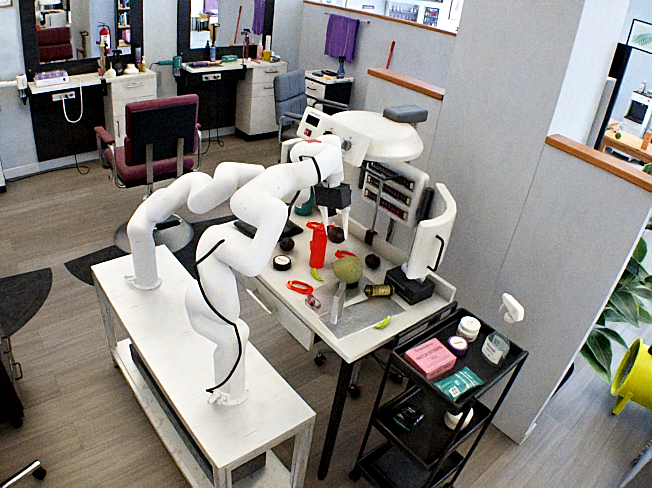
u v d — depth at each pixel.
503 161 1.777
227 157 4.586
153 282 1.834
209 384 1.466
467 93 1.816
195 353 1.572
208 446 1.270
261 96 4.772
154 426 1.830
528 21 1.513
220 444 1.281
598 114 1.860
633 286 1.803
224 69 4.320
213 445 1.275
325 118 1.504
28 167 3.871
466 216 1.997
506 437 2.103
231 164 1.593
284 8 4.758
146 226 1.684
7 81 3.295
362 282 1.729
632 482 1.352
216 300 1.156
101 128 2.728
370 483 1.679
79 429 1.887
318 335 1.562
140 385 1.980
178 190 1.618
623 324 2.942
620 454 2.017
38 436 1.812
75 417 1.935
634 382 2.094
